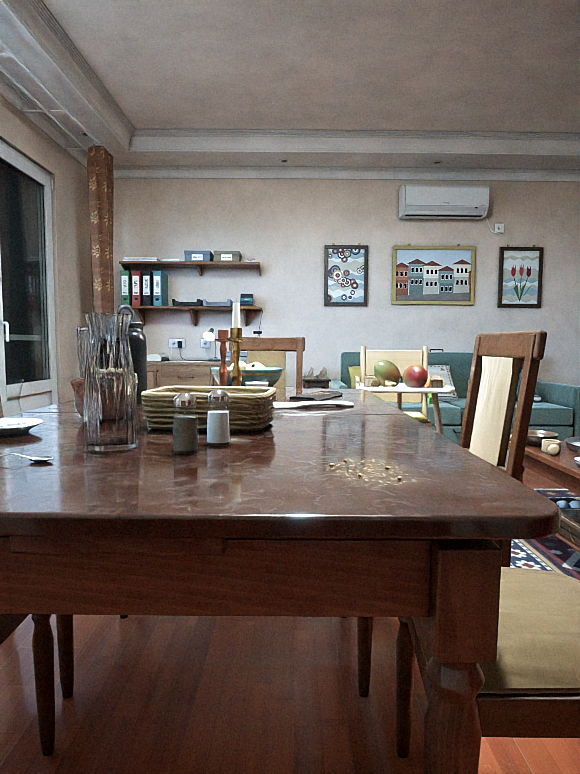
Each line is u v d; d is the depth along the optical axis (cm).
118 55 320.0
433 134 433.1
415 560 56.8
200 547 51.2
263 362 262.3
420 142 437.6
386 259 492.1
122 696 131.8
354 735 119.1
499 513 48.1
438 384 215.7
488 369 151.8
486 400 149.8
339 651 152.2
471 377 163.9
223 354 144.8
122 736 118.1
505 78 344.5
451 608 54.8
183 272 492.9
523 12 275.2
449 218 485.9
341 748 115.2
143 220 488.6
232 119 412.1
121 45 309.2
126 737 117.9
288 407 126.5
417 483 58.6
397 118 408.1
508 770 109.0
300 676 140.5
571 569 207.4
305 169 479.9
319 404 128.9
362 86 357.7
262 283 494.0
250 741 117.1
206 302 481.7
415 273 491.7
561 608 83.7
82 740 116.7
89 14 279.5
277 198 487.0
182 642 156.3
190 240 490.3
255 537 47.5
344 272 491.5
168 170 481.1
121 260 491.8
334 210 488.1
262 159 460.4
